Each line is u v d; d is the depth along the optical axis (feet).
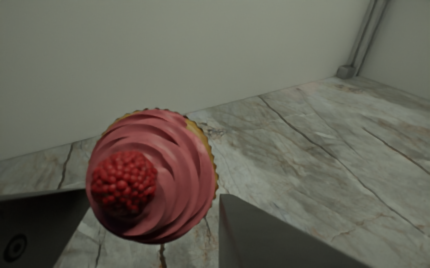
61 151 1.489
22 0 1.071
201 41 1.600
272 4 1.698
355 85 2.340
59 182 1.267
